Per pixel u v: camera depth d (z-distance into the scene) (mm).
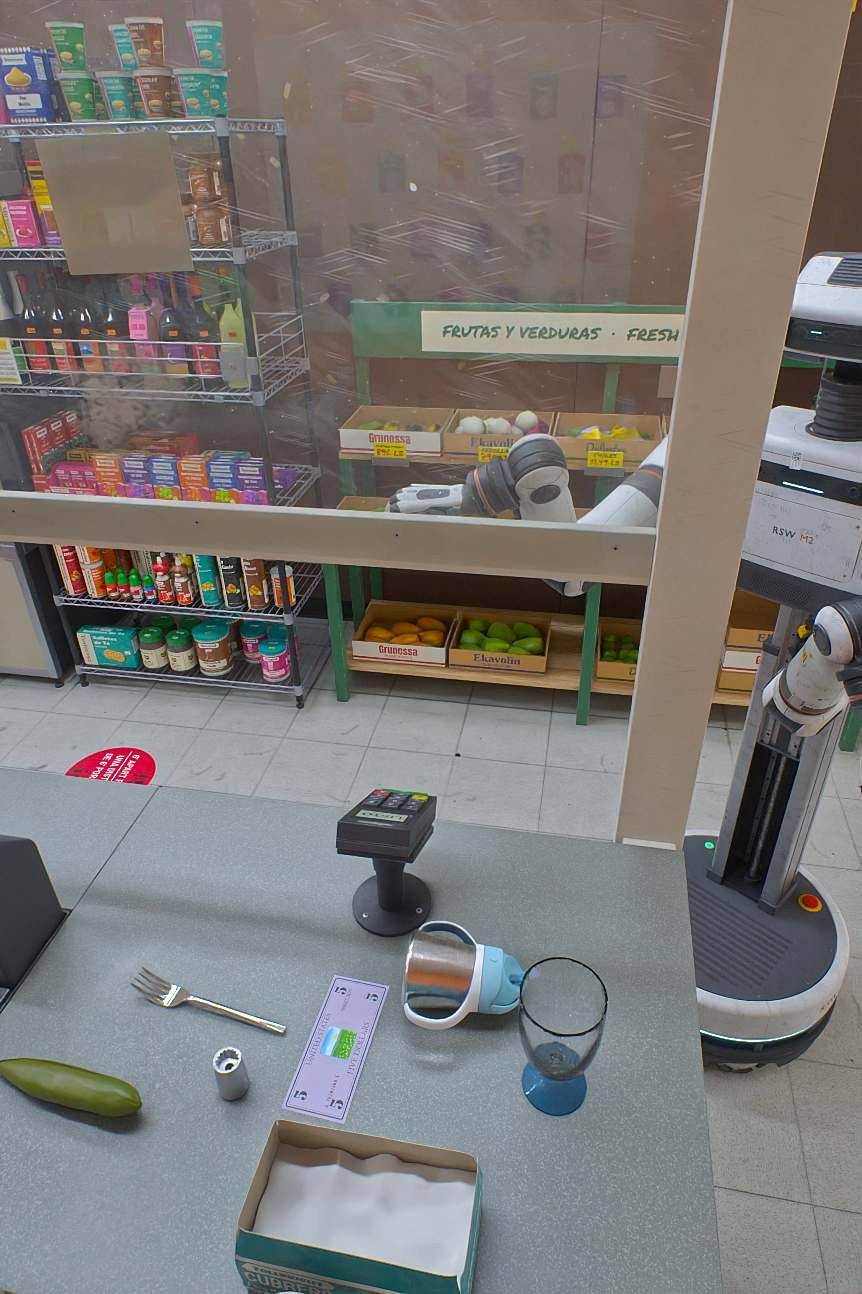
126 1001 910
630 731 1013
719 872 1914
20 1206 736
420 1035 869
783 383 2693
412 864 1072
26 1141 784
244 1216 662
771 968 1727
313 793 2598
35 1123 798
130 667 3242
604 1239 705
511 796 2569
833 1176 1622
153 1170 760
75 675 3202
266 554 985
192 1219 725
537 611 3329
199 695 3070
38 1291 682
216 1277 687
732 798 1797
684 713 984
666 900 1014
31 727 2922
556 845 1096
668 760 1026
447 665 2956
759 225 702
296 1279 644
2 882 895
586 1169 753
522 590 3290
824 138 662
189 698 3054
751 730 1689
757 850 1866
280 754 2766
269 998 909
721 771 2649
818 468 1183
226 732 2875
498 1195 736
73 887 1051
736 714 2905
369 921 989
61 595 2928
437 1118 795
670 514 854
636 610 3242
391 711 2960
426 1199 684
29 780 1229
